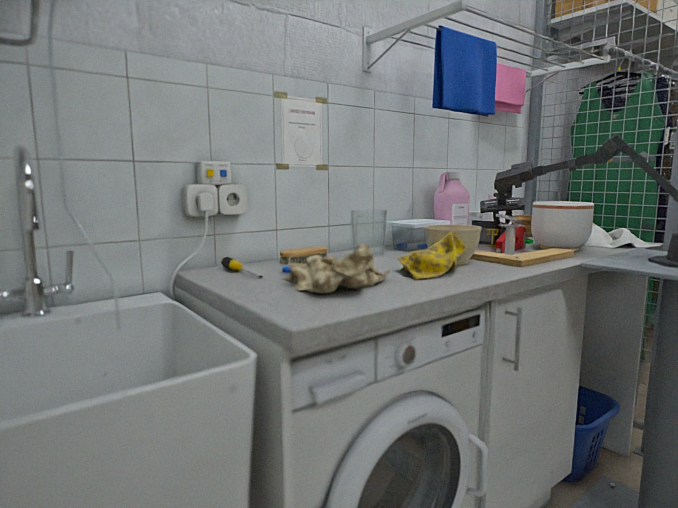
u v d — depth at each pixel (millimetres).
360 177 1570
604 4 1923
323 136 1455
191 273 1185
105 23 1054
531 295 1246
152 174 1152
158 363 1094
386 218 1669
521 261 1257
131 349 1054
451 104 1468
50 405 962
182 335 1048
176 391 663
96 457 610
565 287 1362
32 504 573
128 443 634
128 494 647
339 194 1523
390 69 1601
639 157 1268
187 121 1189
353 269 961
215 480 732
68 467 591
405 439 1354
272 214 1377
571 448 1532
